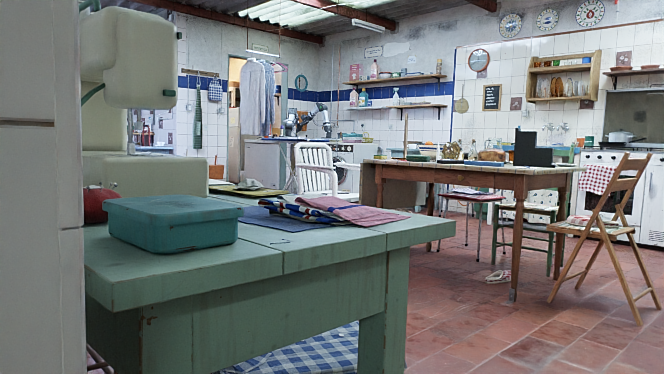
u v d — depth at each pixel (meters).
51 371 0.286
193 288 0.393
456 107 6.040
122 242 0.476
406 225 0.624
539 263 3.535
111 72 0.711
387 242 0.572
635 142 4.658
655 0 4.480
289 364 0.836
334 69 7.589
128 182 0.688
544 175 2.754
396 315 0.683
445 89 6.155
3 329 0.267
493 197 3.599
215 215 0.452
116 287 0.348
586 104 4.957
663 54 4.458
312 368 0.825
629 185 2.595
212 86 6.433
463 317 2.382
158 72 0.723
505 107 5.588
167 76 0.734
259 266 0.439
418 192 3.821
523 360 1.923
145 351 0.421
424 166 2.941
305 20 6.876
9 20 0.255
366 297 0.636
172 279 0.379
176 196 0.542
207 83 6.462
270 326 0.523
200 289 0.398
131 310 0.426
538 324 2.318
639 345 2.106
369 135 7.131
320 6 5.651
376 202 3.319
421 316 2.378
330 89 7.678
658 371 1.862
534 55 5.316
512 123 5.538
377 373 0.682
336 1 5.923
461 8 5.931
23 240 0.269
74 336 0.292
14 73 0.259
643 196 4.165
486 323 2.310
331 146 6.858
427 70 6.336
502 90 5.604
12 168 0.262
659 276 3.275
